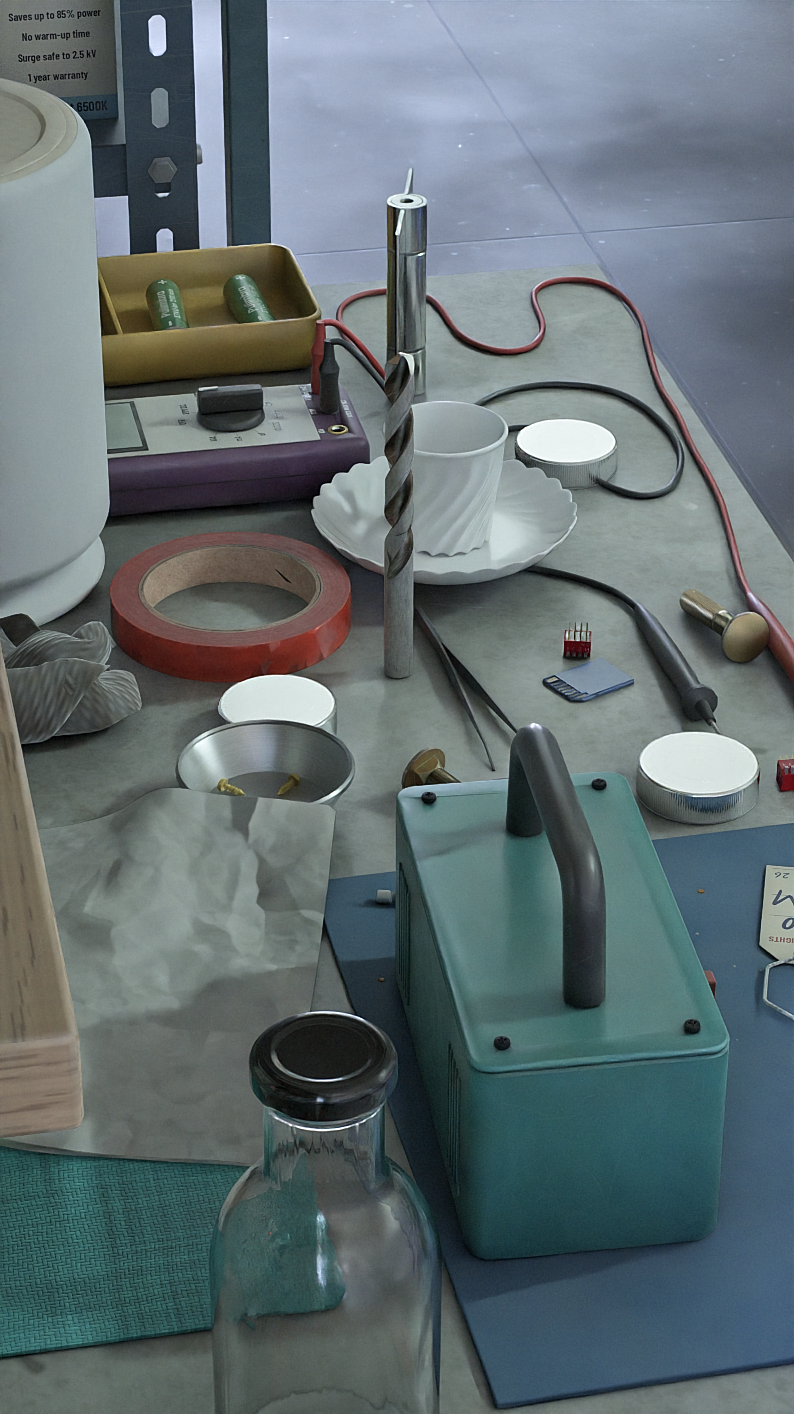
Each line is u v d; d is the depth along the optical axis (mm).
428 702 1374
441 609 1445
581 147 4054
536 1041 1026
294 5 4531
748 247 3776
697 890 1246
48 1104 522
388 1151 1112
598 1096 1026
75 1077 521
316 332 1545
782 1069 1148
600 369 1667
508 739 1348
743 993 1187
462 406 1477
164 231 3812
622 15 4499
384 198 3904
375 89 4236
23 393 1357
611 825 1136
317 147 4052
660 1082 1027
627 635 1425
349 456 1518
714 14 4505
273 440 1515
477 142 4069
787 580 1470
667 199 3905
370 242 3785
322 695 1351
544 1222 1050
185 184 1738
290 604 1448
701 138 4084
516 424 1610
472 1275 1051
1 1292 1045
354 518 1494
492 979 1055
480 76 4280
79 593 1441
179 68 1704
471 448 1481
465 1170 1045
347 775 1281
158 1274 1053
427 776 1296
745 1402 1005
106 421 1530
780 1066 1149
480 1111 1024
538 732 1093
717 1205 1063
